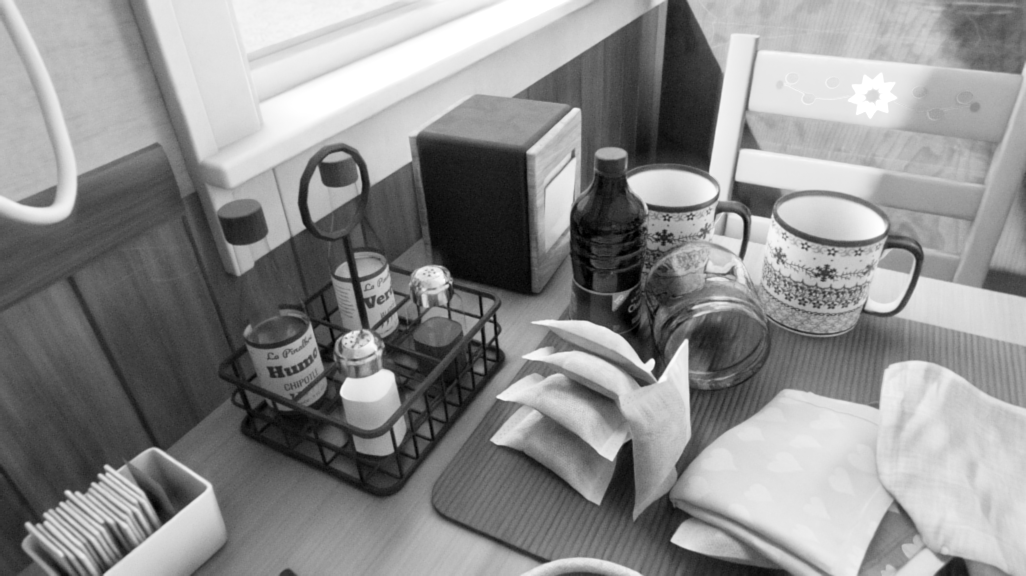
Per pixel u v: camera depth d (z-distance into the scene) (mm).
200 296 559
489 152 565
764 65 952
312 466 474
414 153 602
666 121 1388
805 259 528
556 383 466
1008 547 378
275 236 603
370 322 537
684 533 400
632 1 1219
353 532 428
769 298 575
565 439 455
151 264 512
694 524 407
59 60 422
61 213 334
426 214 638
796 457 423
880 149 1216
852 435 444
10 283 424
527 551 408
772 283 565
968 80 850
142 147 485
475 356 562
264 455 484
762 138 1310
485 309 621
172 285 533
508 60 885
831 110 935
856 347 551
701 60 1288
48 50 415
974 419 450
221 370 470
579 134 639
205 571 409
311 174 407
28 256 428
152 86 480
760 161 1005
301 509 444
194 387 577
